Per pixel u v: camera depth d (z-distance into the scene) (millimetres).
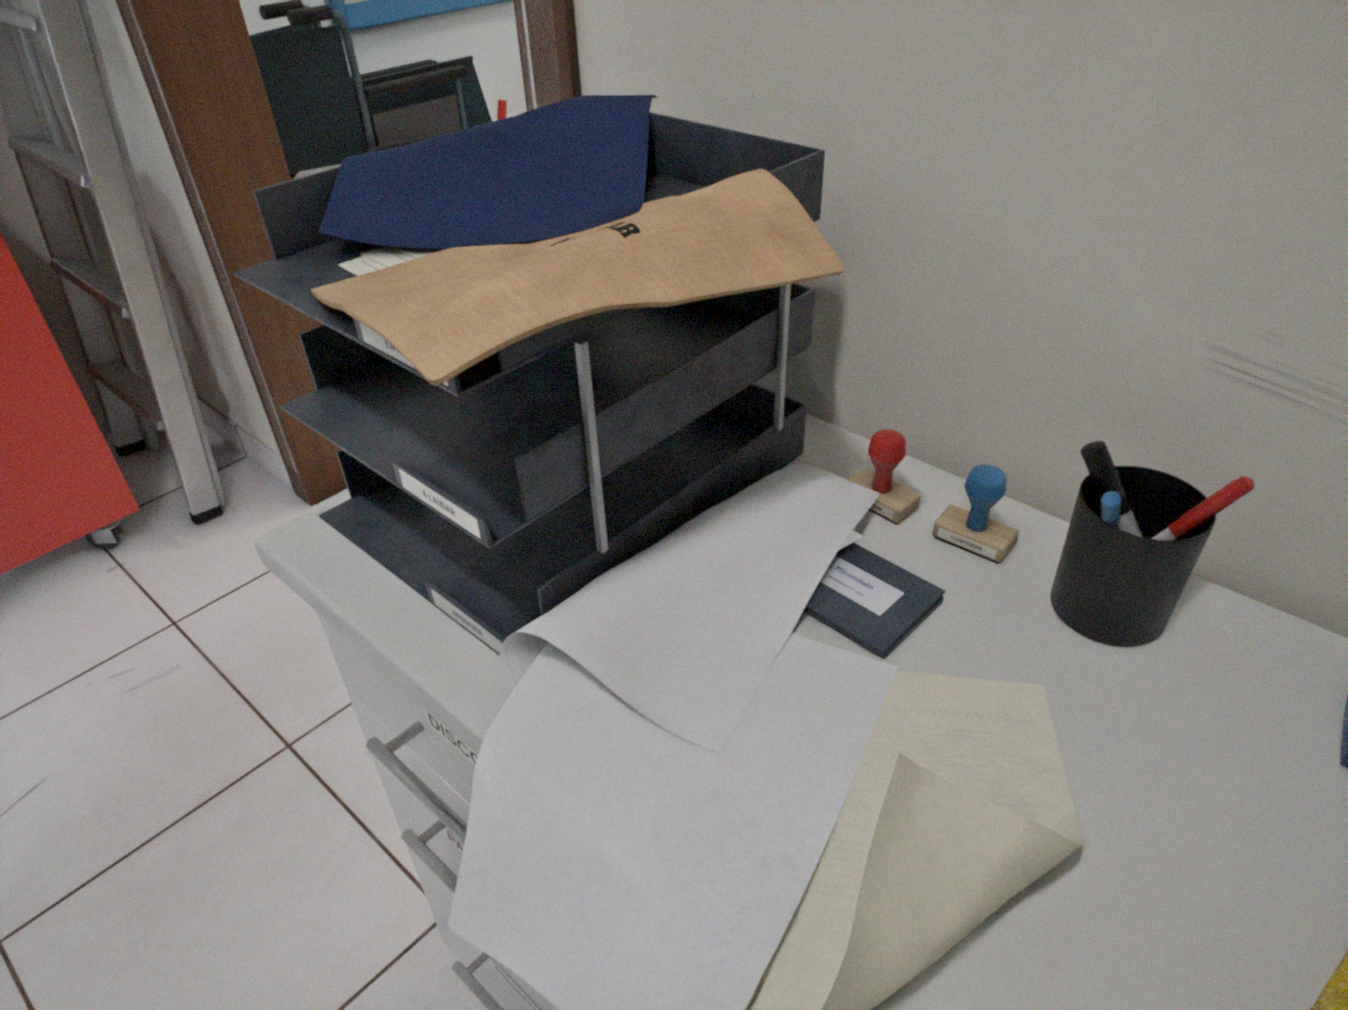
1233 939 445
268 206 601
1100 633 597
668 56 783
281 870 1351
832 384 834
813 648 604
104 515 1867
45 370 1679
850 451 789
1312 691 566
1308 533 609
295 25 2047
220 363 2056
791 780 523
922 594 626
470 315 441
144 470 2202
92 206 2122
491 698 579
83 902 1319
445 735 677
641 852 488
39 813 1441
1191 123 542
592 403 542
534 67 885
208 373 2156
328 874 1344
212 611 1801
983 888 418
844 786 518
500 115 2485
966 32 605
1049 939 447
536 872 516
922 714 559
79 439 1772
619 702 570
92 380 2273
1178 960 438
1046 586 648
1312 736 539
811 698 570
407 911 1296
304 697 1618
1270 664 584
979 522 667
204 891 1328
